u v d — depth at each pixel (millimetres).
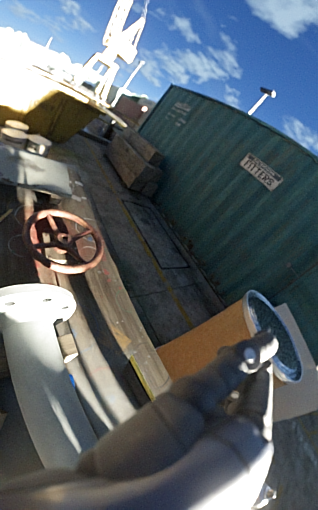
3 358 204
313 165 1767
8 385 222
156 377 434
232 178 2570
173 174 3320
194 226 2982
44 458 119
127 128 3633
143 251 2230
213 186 2756
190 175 3057
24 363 183
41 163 690
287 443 1211
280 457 1026
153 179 3409
